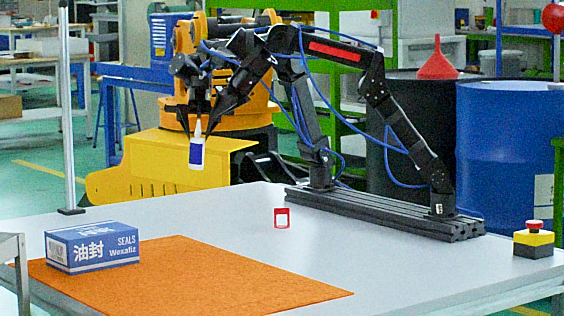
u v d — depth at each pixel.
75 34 15.757
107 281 2.468
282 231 2.927
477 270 2.523
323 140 3.189
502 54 7.118
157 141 4.117
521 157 4.773
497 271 2.510
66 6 3.074
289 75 3.098
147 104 9.718
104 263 2.562
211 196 3.377
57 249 2.545
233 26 3.931
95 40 9.470
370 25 7.802
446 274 2.497
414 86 5.212
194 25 3.880
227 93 2.735
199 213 3.151
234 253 2.698
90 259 2.538
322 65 5.617
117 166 4.293
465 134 4.932
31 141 9.491
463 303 2.387
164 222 3.047
